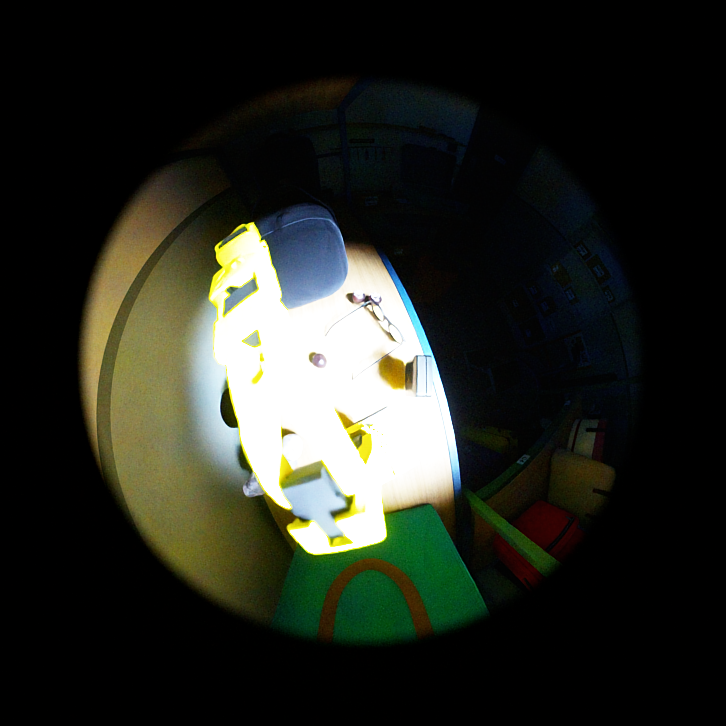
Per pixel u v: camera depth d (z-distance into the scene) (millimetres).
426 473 254
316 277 240
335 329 342
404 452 263
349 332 339
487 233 1211
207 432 193
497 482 235
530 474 203
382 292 365
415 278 1160
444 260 942
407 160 462
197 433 165
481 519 190
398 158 464
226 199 208
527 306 961
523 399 752
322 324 347
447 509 219
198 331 221
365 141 318
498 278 1439
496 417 818
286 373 63
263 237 152
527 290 899
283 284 223
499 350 1269
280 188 255
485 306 1415
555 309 643
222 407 209
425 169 521
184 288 165
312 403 60
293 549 184
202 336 234
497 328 1337
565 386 632
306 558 111
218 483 157
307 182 272
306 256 192
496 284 1523
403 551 122
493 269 1458
